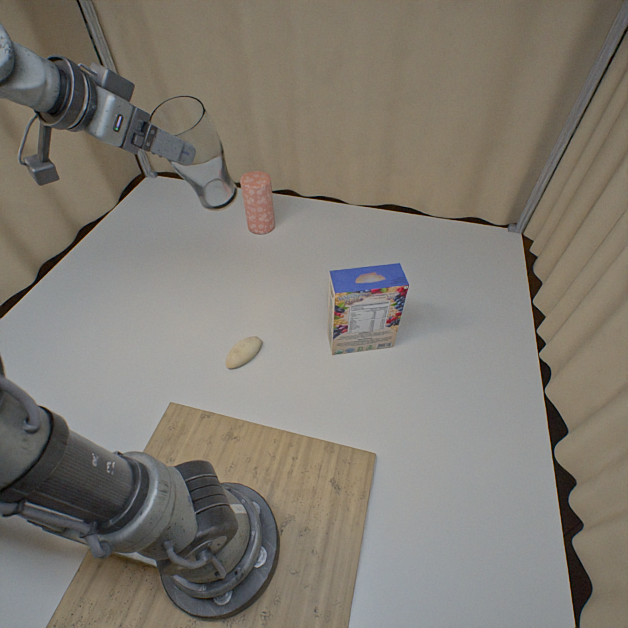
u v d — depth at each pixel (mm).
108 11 992
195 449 690
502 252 1067
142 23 983
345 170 1142
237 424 720
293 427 736
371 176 1134
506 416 753
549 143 967
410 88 955
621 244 651
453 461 696
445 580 581
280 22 911
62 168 1016
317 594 555
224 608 508
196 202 1215
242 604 511
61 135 983
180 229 1126
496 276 1005
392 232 1122
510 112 939
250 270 1016
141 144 446
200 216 1168
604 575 554
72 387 789
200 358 836
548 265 962
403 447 712
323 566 577
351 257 1050
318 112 1044
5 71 331
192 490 406
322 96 1012
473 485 669
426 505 648
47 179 435
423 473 682
